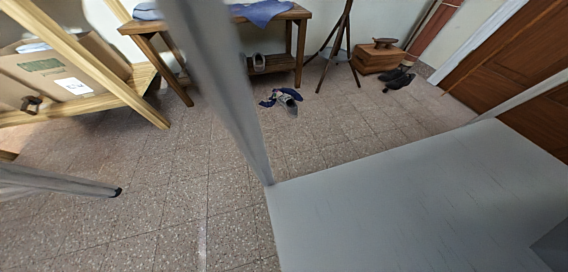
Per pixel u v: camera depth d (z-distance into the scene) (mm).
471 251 274
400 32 1112
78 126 744
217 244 453
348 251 277
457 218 313
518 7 637
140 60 789
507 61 716
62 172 578
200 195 546
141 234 458
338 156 667
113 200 519
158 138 705
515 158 417
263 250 449
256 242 462
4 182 296
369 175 377
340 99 920
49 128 731
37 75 452
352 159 658
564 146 606
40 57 422
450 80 979
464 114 880
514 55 689
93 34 528
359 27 995
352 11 890
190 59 71
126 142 686
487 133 481
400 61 1078
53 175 363
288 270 258
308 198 340
